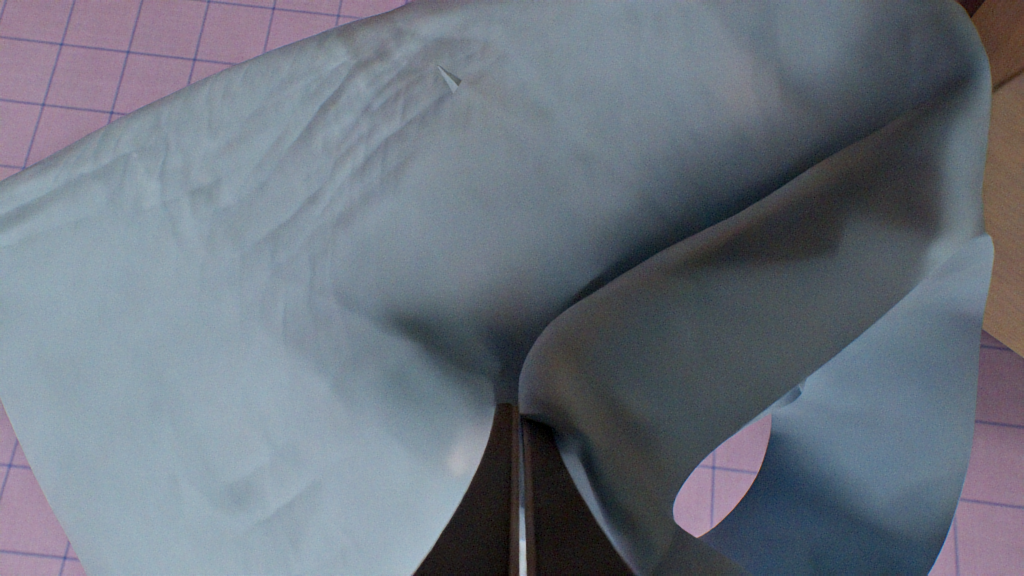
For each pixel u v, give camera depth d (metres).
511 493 0.096
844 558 0.168
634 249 0.147
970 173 0.124
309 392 0.173
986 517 0.236
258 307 0.192
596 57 0.154
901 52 0.128
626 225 0.147
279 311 0.185
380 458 0.161
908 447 0.186
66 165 0.237
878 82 0.134
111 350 0.207
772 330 0.125
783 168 0.145
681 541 0.112
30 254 0.222
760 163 0.145
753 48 0.142
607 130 0.149
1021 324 0.234
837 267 0.124
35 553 0.234
